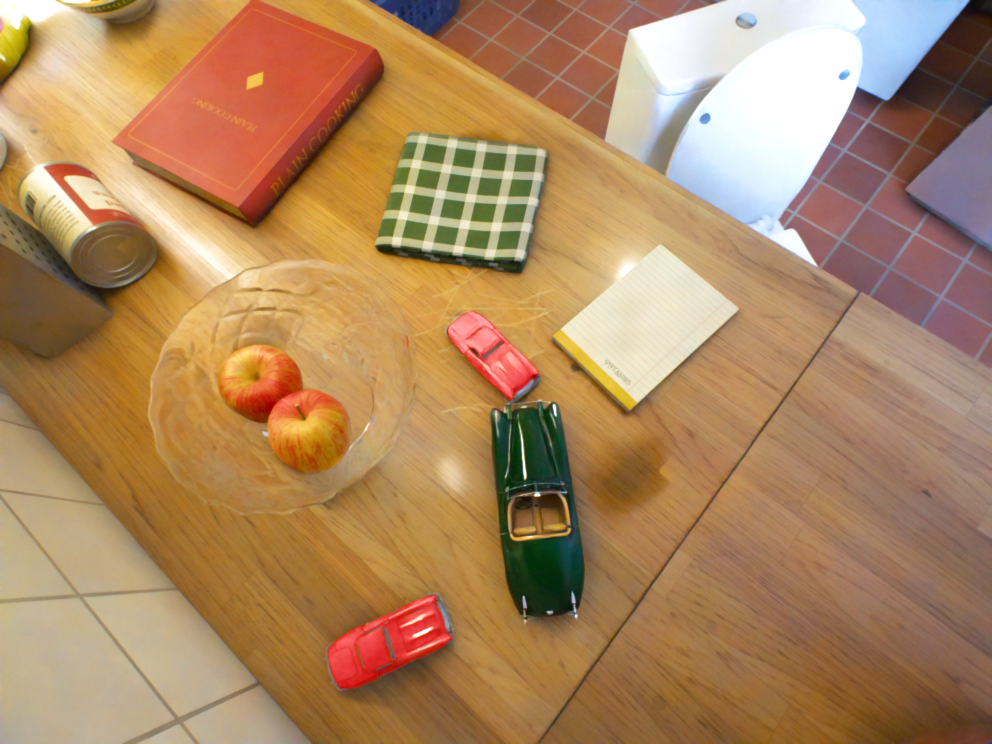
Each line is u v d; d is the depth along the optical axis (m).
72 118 0.635
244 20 0.626
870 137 1.666
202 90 0.591
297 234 0.561
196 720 0.329
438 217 0.549
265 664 0.424
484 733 0.400
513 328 0.511
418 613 0.413
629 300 0.506
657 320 0.497
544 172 0.559
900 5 1.458
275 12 0.627
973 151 1.354
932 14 1.427
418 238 0.539
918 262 1.512
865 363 0.481
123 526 0.466
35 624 0.297
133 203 0.587
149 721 0.300
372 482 0.468
